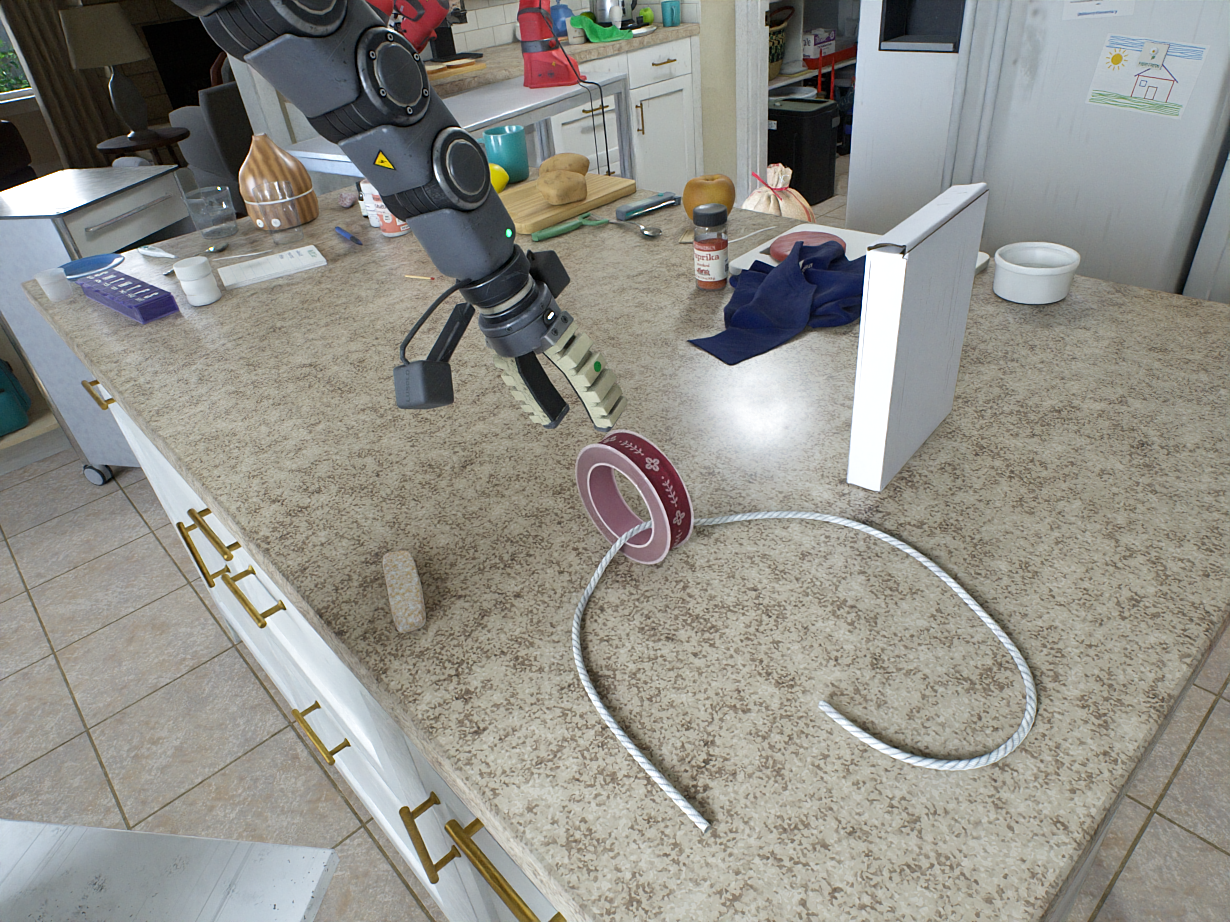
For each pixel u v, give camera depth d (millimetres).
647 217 1341
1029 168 2049
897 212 2377
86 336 1148
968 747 466
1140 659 505
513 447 786
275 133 3085
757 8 3328
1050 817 427
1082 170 1961
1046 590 561
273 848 475
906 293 571
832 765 465
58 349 2237
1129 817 1344
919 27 2191
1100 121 1886
